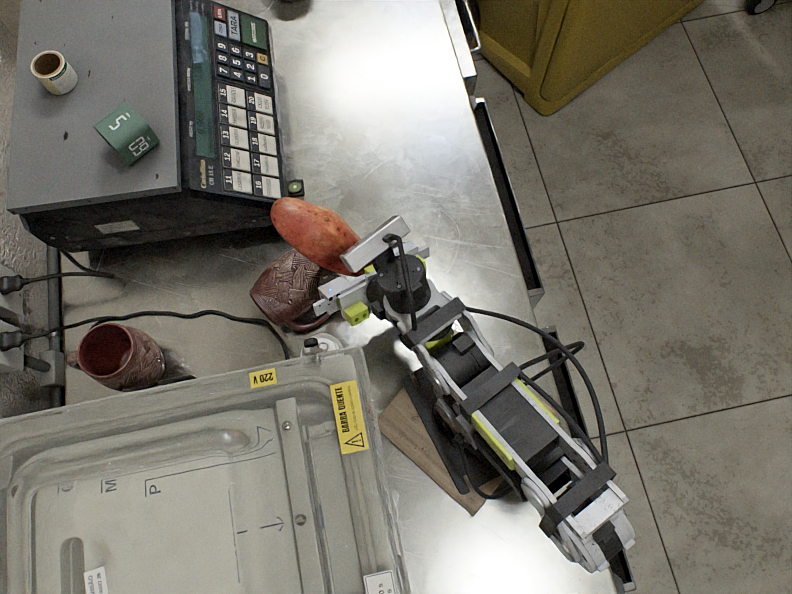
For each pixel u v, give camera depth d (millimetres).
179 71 996
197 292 1069
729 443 1636
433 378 724
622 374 1704
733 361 1709
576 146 1947
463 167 1138
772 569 1534
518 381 696
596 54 1819
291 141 1166
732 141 1939
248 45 1096
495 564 915
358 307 845
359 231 1100
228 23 1083
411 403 982
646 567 1542
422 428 968
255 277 1076
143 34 989
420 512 942
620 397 1683
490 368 715
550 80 1820
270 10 1271
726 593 1519
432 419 963
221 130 993
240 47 1084
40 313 1184
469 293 1057
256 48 1105
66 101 950
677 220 1854
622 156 1931
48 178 905
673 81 2019
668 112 1980
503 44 1956
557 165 1926
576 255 1824
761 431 1645
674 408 1670
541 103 1933
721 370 1701
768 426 1648
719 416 1660
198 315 1050
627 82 2022
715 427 1651
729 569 1536
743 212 1857
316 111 1187
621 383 1696
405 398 984
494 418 679
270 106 1071
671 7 1939
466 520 936
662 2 1851
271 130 1053
